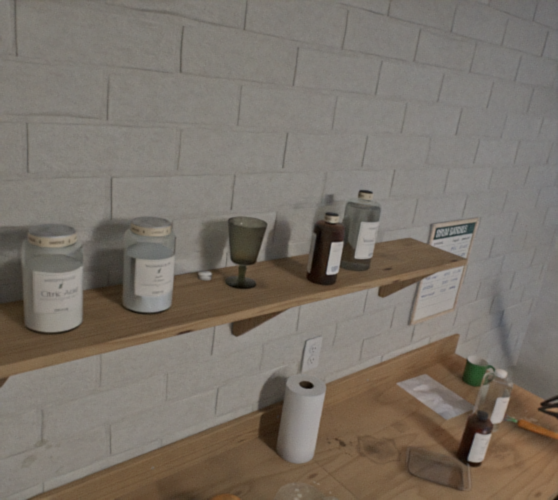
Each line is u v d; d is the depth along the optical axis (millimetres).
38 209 967
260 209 1315
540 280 2674
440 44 1535
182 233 1186
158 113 1052
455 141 1755
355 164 1478
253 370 1500
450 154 1762
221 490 1369
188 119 1099
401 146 1582
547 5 1831
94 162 1003
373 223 1341
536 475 1576
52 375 1100
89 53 932
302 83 1259
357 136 1445
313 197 1415
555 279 2642
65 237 857
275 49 1177
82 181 1001
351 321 1726
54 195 977
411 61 1481
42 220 978
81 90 944
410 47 1458
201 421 1440
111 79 973
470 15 1578
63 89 924
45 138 932
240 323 1353
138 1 955
